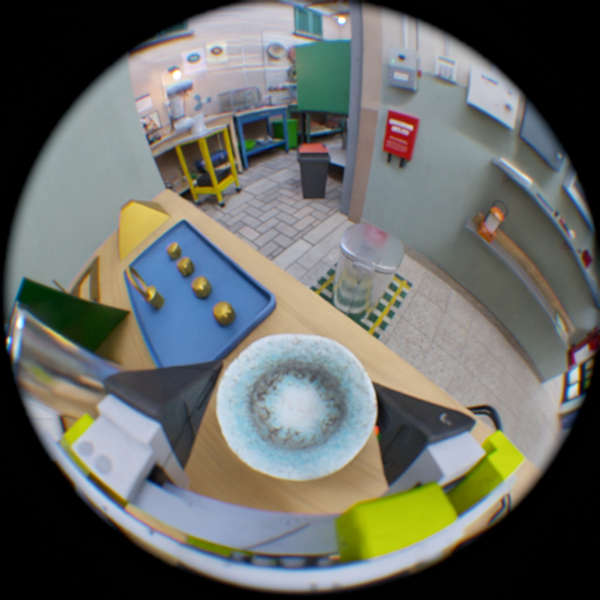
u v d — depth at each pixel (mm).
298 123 2579
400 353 971
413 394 125
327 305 169
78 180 130
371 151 947
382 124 747
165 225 249
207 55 662
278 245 1405
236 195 1833
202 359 142
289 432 105
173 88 570
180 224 229
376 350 147
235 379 87
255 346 92
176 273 189
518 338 799
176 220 252
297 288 179
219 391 80
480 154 465
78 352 56
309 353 97
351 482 92
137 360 141
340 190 1805
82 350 62
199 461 99
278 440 94
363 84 575
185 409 51
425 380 130
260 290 170
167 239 222
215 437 112
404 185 974
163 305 169
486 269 856
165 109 1018
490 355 880
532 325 643
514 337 834
